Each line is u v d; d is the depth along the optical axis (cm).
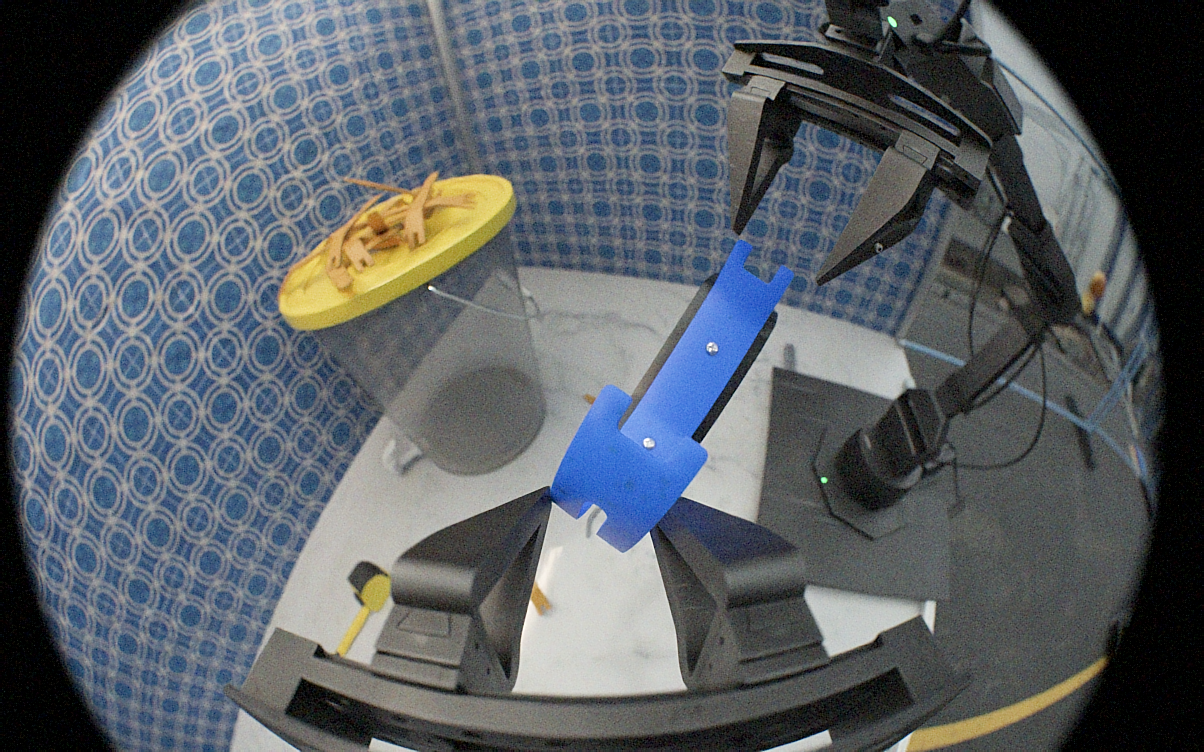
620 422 21.1
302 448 52.1
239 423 39.1
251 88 19.7
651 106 51.7
